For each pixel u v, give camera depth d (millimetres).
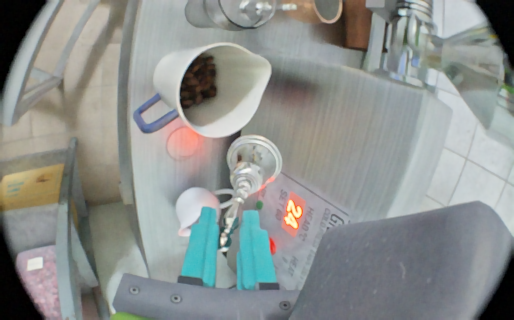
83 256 545
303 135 333
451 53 223
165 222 464
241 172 207
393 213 256
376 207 255
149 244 458
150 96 350
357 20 469
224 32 379
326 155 306
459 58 209
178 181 448
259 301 85
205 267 110
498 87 152
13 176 571
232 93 339
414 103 204
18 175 589
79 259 537
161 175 420
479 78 182
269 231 422
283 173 375
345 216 292
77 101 831
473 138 435
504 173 360
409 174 234
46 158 695
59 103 769
